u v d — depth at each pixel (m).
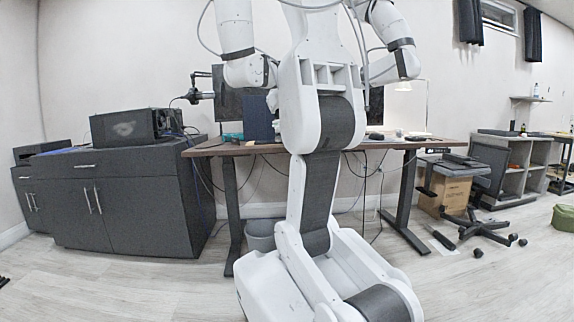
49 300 0.739
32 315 0.620
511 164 1.559
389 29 0.531
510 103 1.720
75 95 1.492
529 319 0.549
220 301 0.931
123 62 1.472
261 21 1.477
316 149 0.527
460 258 1.063
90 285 0.915
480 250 1.020
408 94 1.658
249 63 0.489
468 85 1.660
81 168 1.022
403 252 1.220
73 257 1.123
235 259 1.211
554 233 1.024
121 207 1.088
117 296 0.880
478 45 1.516
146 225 1.121
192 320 0.807
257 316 0.538
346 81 0.531
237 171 1.733
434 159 1.623
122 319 0.751
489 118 1.746
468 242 1.196
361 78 0.650
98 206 1.035
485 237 1.172
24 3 1.088
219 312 0.864
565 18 1.376
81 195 1.058
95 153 1.009
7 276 0.791
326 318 0.401
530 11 1.352
